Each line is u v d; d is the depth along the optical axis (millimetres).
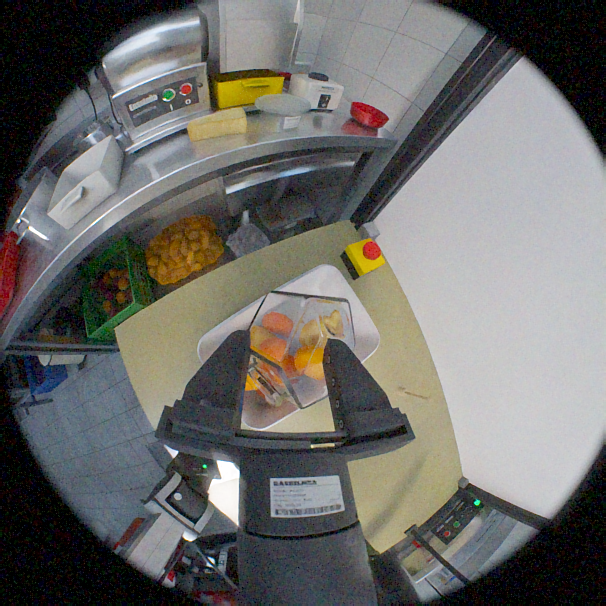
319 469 56
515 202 136
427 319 416
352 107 332
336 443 101
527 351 180
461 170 187
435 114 142
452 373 383
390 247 434
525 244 147
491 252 208
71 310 454
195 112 226
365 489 323
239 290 368
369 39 183
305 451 73
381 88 323
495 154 124
